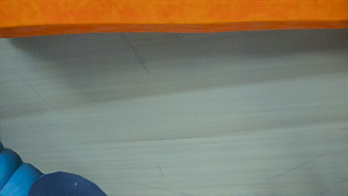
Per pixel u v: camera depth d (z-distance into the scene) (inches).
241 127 8.52
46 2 6.09
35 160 9.67
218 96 8.30
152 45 8.04
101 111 8.84
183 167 9.14
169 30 6.56
